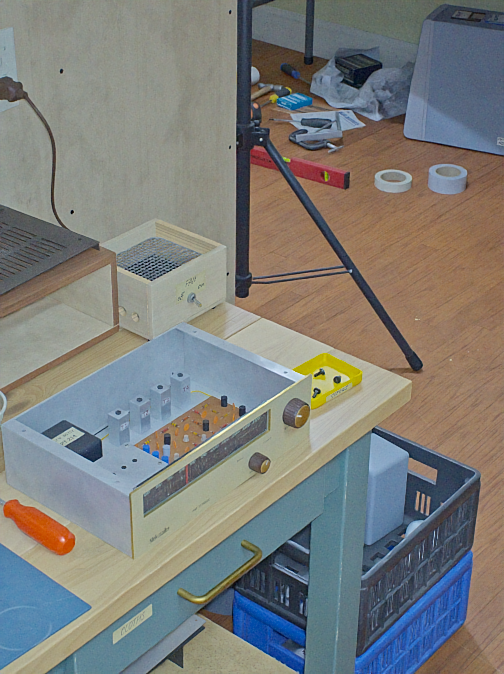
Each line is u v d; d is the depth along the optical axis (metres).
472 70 4.171
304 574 2.261
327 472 1.706
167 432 1.587
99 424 1.611
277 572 2.142
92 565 1.401
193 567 1.492
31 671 1.288
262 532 1.587
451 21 4.143
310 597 1.875
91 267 1.709
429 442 2.911
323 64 4.999
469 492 2.227
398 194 4.013
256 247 3.702
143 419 1.593
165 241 1.889
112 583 1.377
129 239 1.860
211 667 2.048
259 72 4.915
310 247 3.705
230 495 1.506
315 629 1.897
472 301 3.453
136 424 1.597
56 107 1.960
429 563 2.195
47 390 1.687
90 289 1.784
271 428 1.535
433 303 3.442
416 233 3.788
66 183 2.031
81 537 1.440
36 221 1.781
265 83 4.817
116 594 1.363
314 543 1.823
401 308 3.417
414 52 4.783
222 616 2.433
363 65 4.648
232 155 2.330
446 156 4.265
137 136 2.120
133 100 2.084
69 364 1.741
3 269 1.666
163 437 1.578
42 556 1.413
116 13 1.990
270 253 3.672
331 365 1.738
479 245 3.728
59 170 2.009
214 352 1.656
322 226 3.005
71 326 1.785
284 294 3.473
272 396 1.618
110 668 1.431
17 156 1.932
